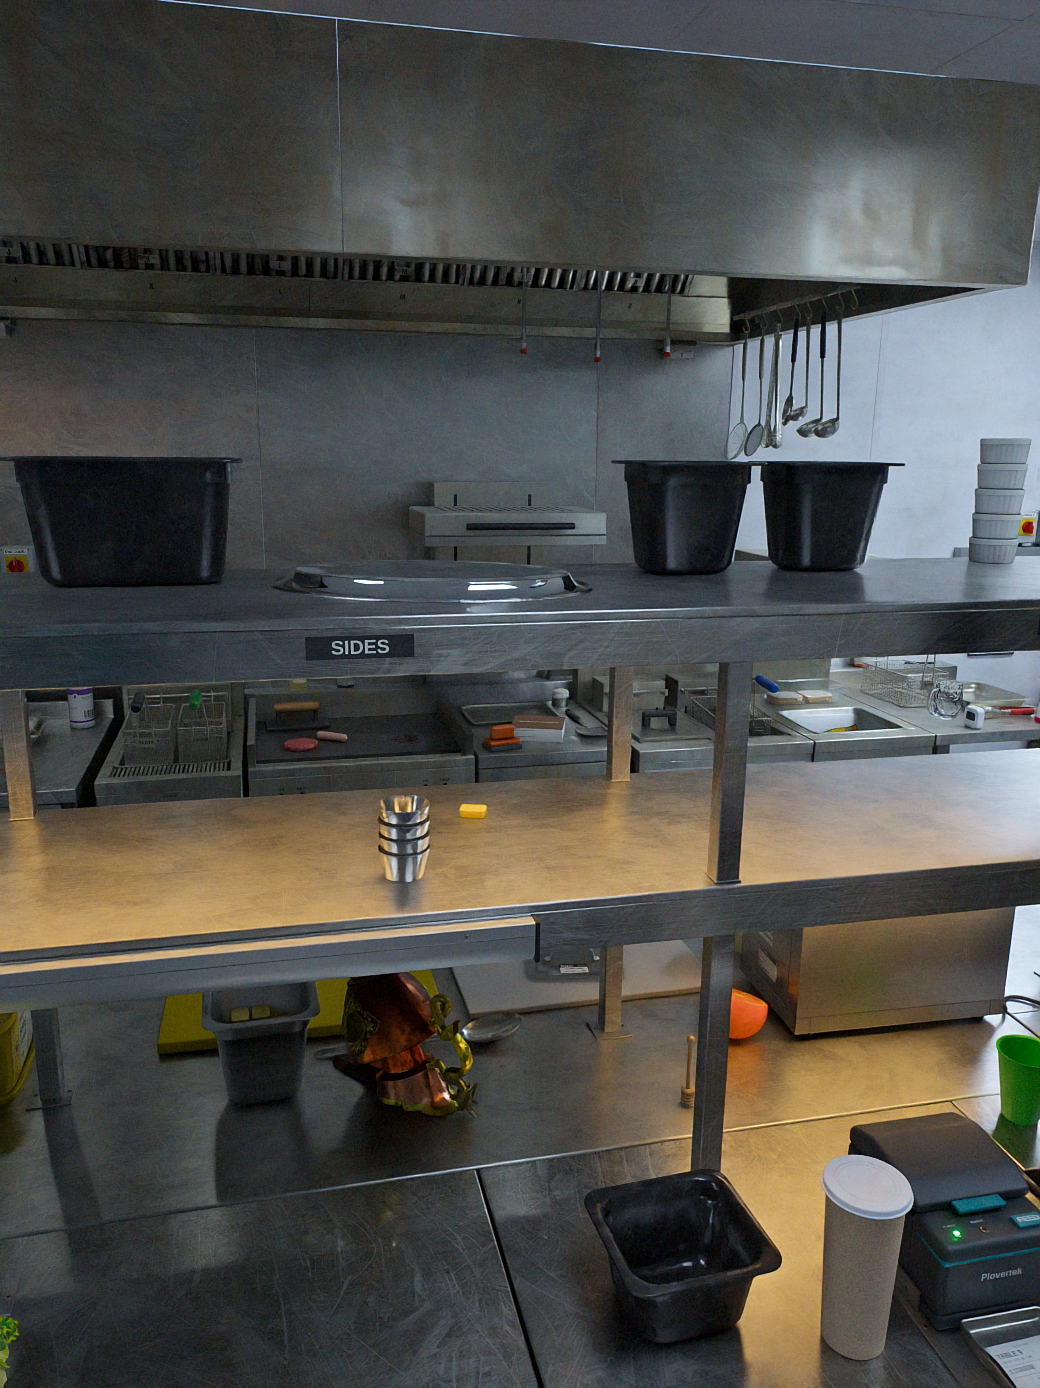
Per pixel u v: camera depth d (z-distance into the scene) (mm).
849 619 1186
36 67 1915
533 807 1492
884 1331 1108
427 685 3766
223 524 1266
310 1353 1109
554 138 2140
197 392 3559
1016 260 2425
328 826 1410
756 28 2037
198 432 3589
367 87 2042
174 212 2017
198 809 1471
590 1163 1403
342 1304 1171
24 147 1939
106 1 1915
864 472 1431
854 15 1974
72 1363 1095
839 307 3225
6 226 1961
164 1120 1484
